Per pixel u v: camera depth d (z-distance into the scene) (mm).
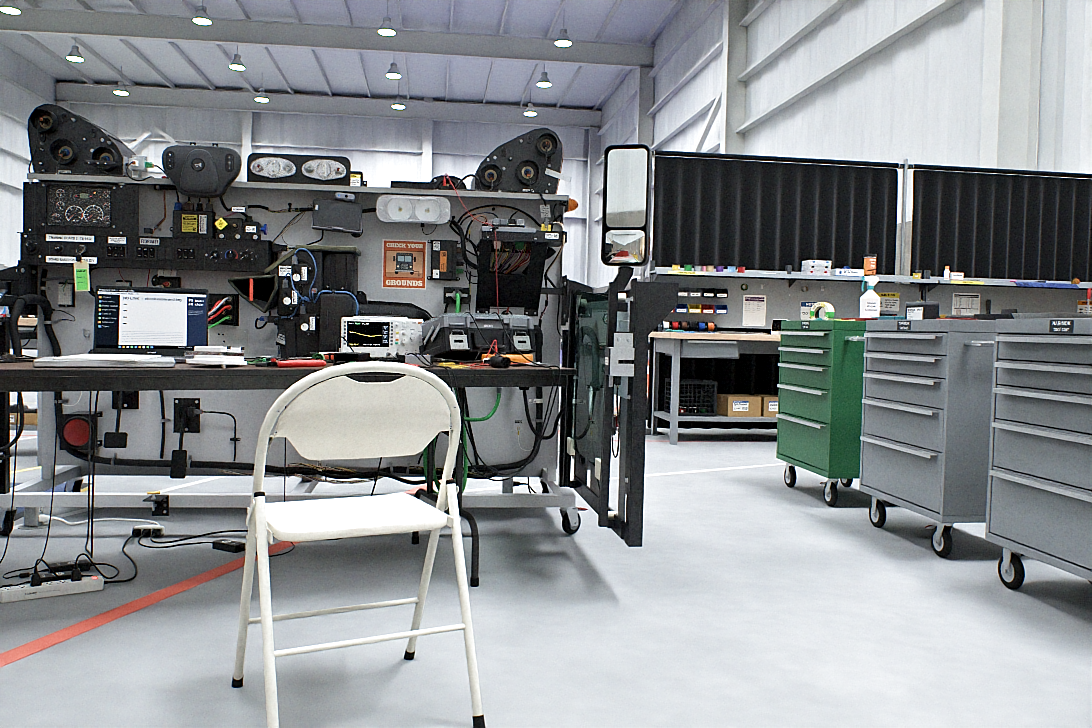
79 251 3610
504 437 3987
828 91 15411
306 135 35422
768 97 18167
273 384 2617
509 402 3983
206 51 30013
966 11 11371
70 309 3733
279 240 3829
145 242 3645
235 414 3837
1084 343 2640
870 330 4016
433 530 2145
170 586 2885
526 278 3833
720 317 7429
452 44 27034
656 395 7358
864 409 4058
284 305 3575
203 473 4217
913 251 7785
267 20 26772
